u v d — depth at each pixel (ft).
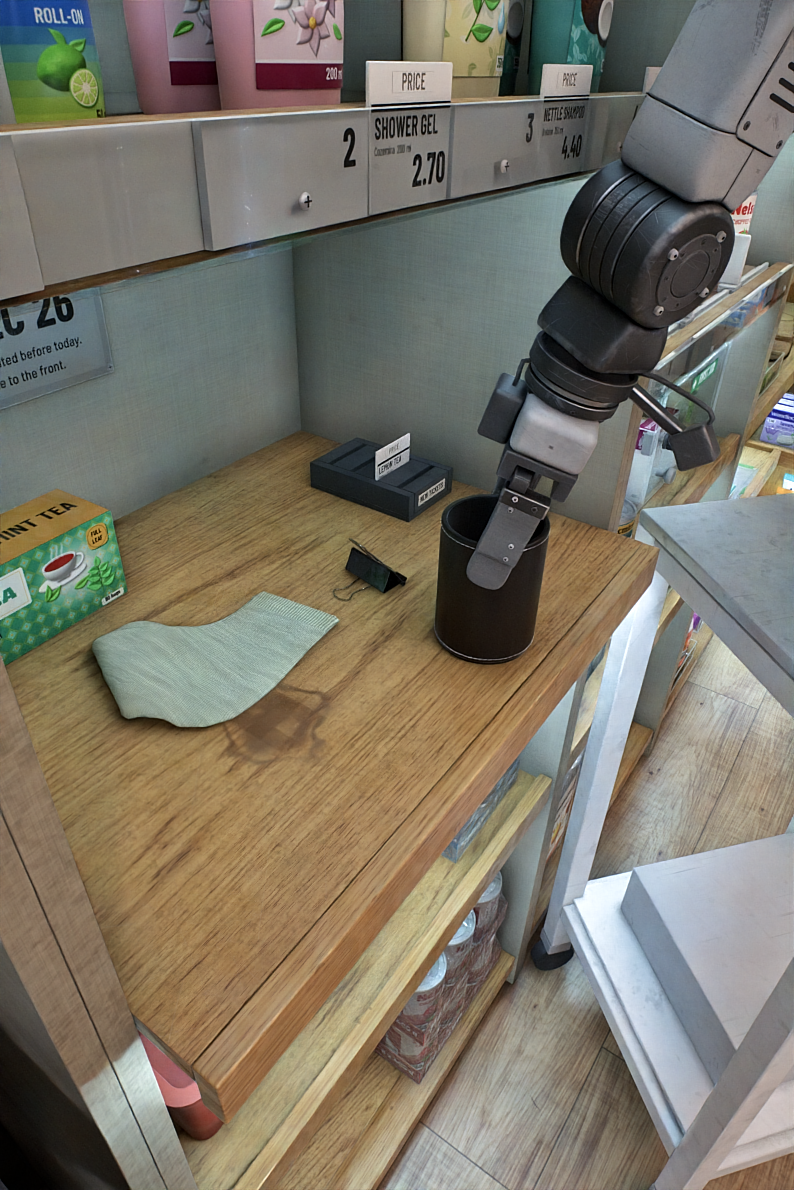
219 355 2.691
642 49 1.880
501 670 1.980
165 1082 1.930
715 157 1.241
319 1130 3.405
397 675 1.957
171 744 1.749
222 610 2.167
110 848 1.518
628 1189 3.494
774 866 3.718
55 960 1.036
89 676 1.931
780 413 6.115
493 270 2.383
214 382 2.716
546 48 1.672
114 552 2.136
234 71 1.047
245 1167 2.138
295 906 1.424
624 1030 3.436
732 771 5.605
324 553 2.420
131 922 1.390
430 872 2.941
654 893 3.590
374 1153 3.335
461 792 1.654
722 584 2.355
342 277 2.723
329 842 1.541
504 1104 3.786
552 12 1.631
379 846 1.536
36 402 2.184
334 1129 3.410
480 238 2.358
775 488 7.529
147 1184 1.486
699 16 1.217
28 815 0.908
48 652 2.003
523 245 2.290
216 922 1.394
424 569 2.356
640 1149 3.629
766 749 5.789
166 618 2.132
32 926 0.977
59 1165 2.295
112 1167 1.437
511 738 1.820
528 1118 3.736
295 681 1.931
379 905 1.474
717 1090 2.685
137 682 1.783
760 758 5.713
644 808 5.317
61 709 1.833
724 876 3.670
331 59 1.105
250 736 1.774
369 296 2.695
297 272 2.829
